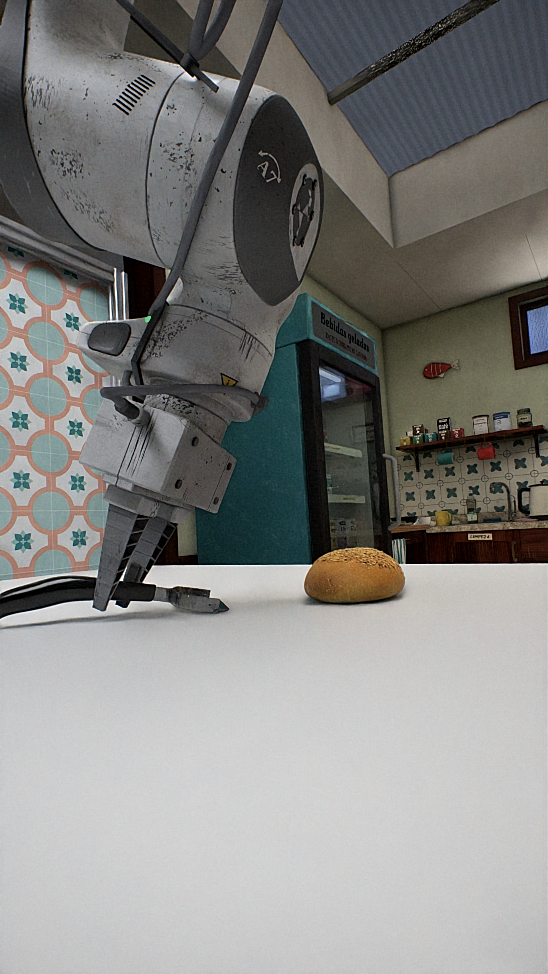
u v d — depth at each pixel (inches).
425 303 132.17
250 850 3.33
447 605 12.20
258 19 67.57
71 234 11.03
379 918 2.70
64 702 6.61
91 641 10.46
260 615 12.37
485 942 2.51
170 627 11.49
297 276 11.64
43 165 9.77
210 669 7.77
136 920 2.79
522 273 119.00
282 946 2.56
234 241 9.63
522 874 2.96
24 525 31.40
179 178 9.13
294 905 2.83
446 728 5.07
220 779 4.30
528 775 4.07
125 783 4.34
